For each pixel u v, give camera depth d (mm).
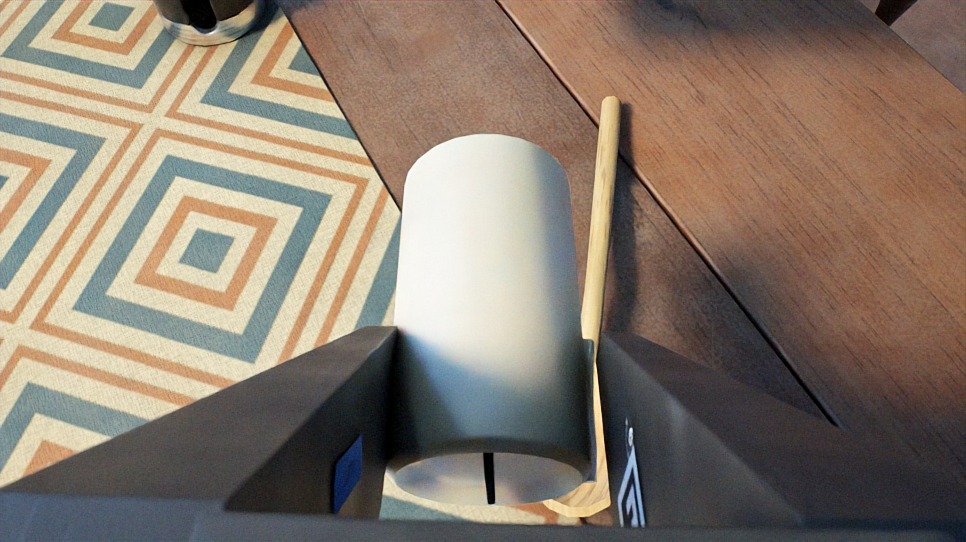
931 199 302
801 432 74
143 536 50
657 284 281
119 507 52
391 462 133
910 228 295
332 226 291
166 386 257
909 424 254
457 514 237
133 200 296
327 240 287
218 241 287
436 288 143
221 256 283
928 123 323
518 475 151
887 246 290
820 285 281
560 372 136
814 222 296
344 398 94
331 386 90
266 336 267
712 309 276
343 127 316
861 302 278
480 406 126
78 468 58
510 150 160
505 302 138
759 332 275
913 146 316
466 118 321
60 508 52
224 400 82
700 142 316
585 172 307
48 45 339
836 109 326
